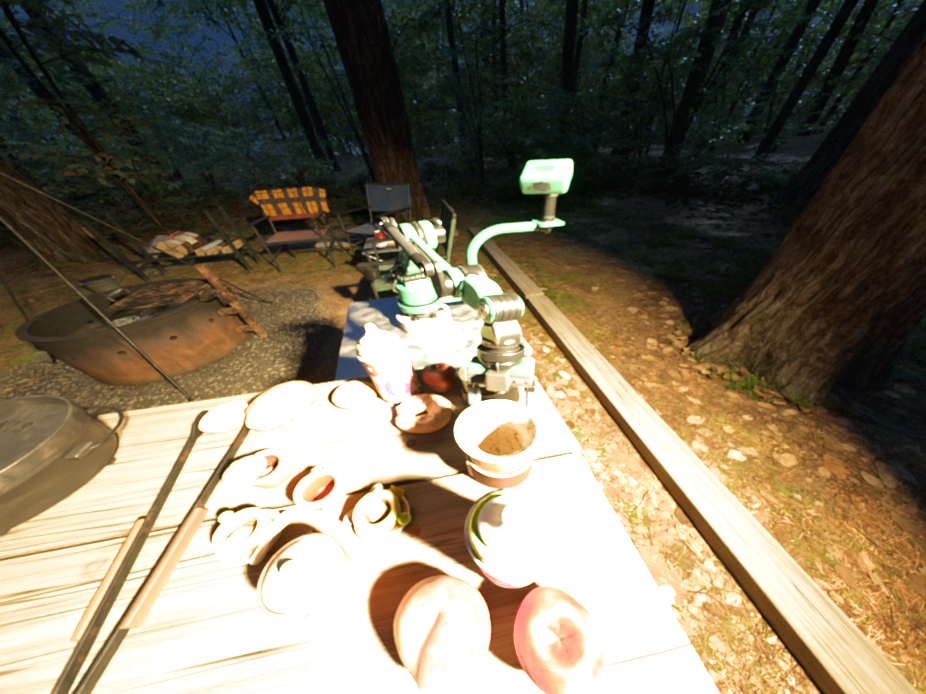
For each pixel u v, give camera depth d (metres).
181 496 0.414
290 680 0.264
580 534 0.349
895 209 0.945
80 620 0.307
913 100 0.853
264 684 0.263
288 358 1.827
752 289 1.400
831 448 1.135
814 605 0.716
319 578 0.273
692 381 1.476
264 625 0.296
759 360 1.458
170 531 0.376
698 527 0.927
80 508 0.408
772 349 1.389
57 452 0.370
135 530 0.360
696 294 2.246
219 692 0.261
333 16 2.916
